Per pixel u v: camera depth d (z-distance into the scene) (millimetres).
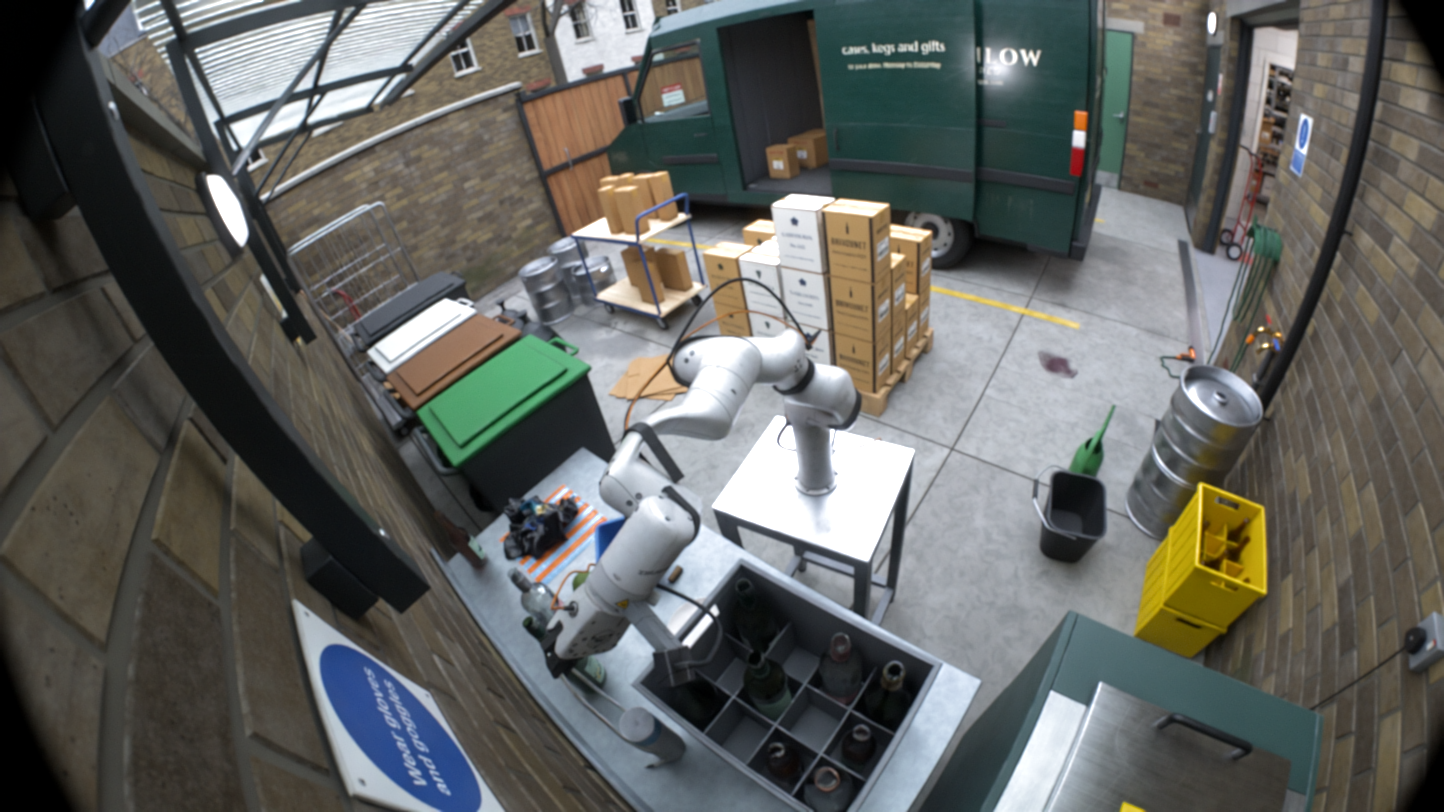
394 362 2075
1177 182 4403
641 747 731
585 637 553
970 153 2943
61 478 95
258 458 297
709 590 1129
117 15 97
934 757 749
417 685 423
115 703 74
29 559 59
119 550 122
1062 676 640
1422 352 475
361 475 1061
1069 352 2817
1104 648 650
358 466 1109
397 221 4361
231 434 273
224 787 100
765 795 757
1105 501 1715
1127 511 1884
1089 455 1905
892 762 761
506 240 5473
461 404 1597
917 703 618
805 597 792
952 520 2104
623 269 5083
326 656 276
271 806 119
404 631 525
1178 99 3793
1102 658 638
